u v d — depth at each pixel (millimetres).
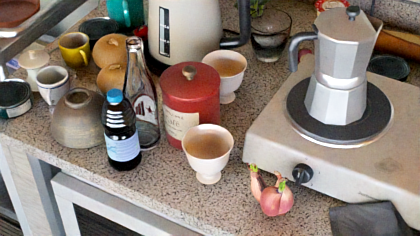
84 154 1178
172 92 1099
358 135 1086
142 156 1173
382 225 1038
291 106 1140
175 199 1099
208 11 1254
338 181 1062
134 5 1413
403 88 1188
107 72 1258
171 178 1133
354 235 1034
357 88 1067
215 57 1261
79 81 1329
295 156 1081
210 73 1133
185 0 1218
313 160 1066
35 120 1245
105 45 1323
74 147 1184
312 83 1098
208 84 1111
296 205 1086
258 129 1113
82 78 1336
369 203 1043
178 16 1238
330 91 1065
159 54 1311
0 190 2093
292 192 1107
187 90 1100
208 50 1302
